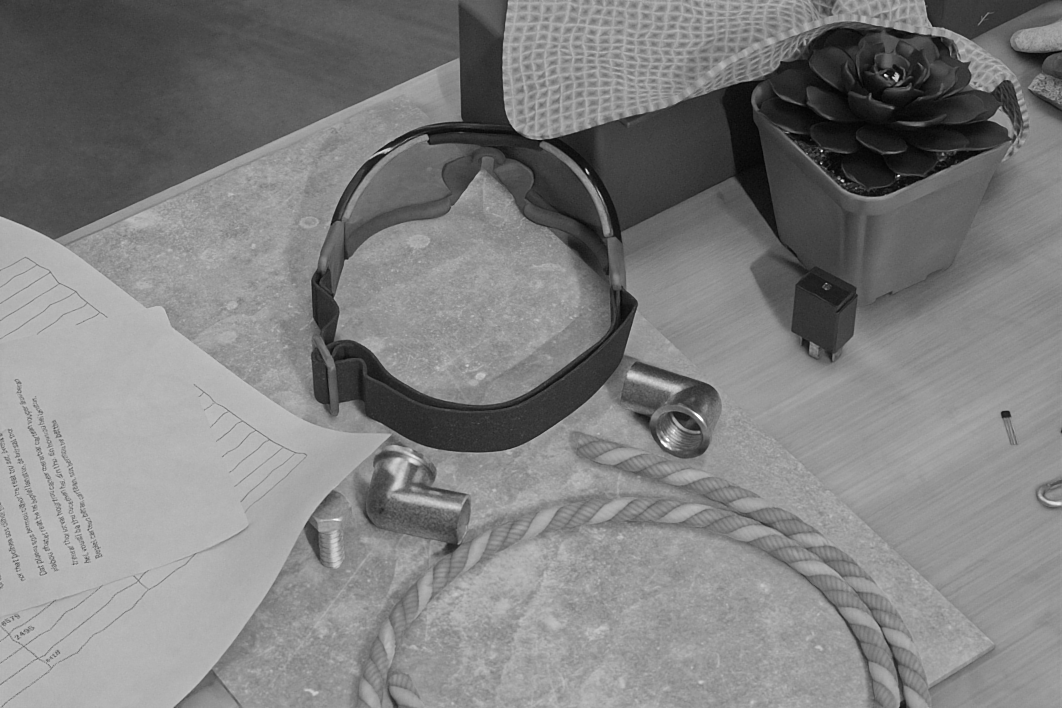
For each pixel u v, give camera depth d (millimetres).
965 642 1092
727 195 1283
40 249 1251
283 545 1089
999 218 1272
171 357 1200
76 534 1130
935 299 1234
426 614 1101
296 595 1108
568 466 1158
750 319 1225
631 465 1149
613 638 1093
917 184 1169
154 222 1264
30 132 2616
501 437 1149
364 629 1096
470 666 1083
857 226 1180
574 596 1108
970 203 1211
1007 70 1227
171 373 1194
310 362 1201
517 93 1225
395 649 1083
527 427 1152
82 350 1204
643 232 1265
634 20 1248
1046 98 1320
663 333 1219
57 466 1156
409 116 1317
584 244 1259
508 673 1080
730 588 1111
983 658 1091
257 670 1081
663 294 1236
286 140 1310
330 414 1179
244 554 1107
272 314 1222
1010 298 1235
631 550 1125
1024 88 1338
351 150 1299
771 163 1220
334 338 1211
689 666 1083
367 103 1329
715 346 1213
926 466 1163
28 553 1124
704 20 1249
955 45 1221
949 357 1209
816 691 1074
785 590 1110
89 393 1185
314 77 2674
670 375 1166
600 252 1230
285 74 2677
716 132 1260
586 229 1244
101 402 1182
